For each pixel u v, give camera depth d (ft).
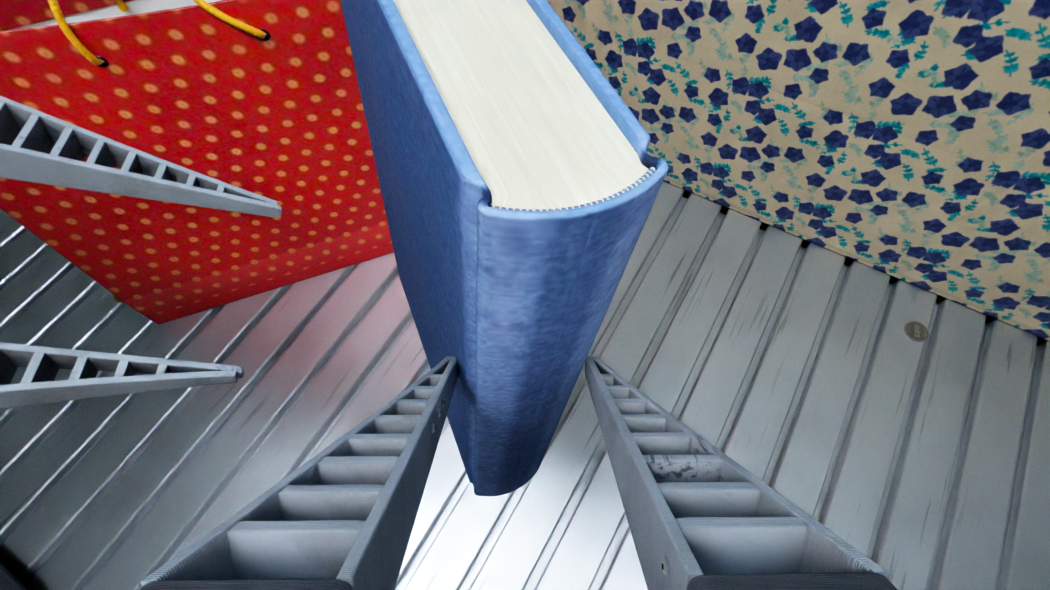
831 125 1.465
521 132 0.335
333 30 1.093
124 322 1.798
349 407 1.636
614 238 0.333
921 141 1.369
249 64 1.115
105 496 1.535
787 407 1.595
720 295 1.776
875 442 1.540
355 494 0.291
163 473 1.561
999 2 1.060
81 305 1.834
